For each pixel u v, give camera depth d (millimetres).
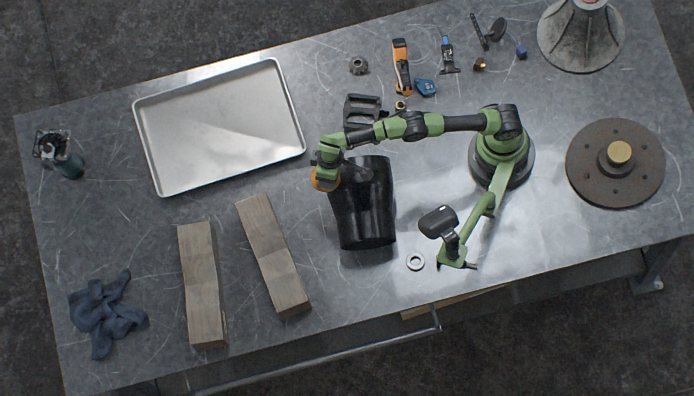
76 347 3201
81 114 3402
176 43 4398
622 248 3143
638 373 3892
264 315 3178
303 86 3365
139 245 3269
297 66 3384
